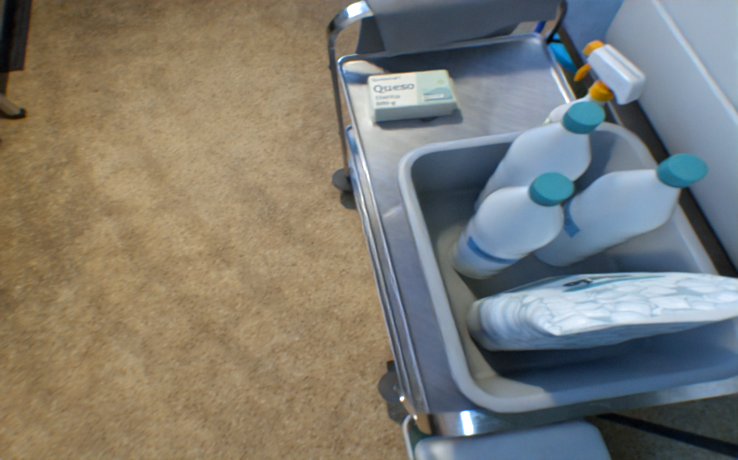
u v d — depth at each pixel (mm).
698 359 515
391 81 758
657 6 663
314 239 1429
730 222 629
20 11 1868
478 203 672
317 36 1780
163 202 1497
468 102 794
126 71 1733
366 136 771
